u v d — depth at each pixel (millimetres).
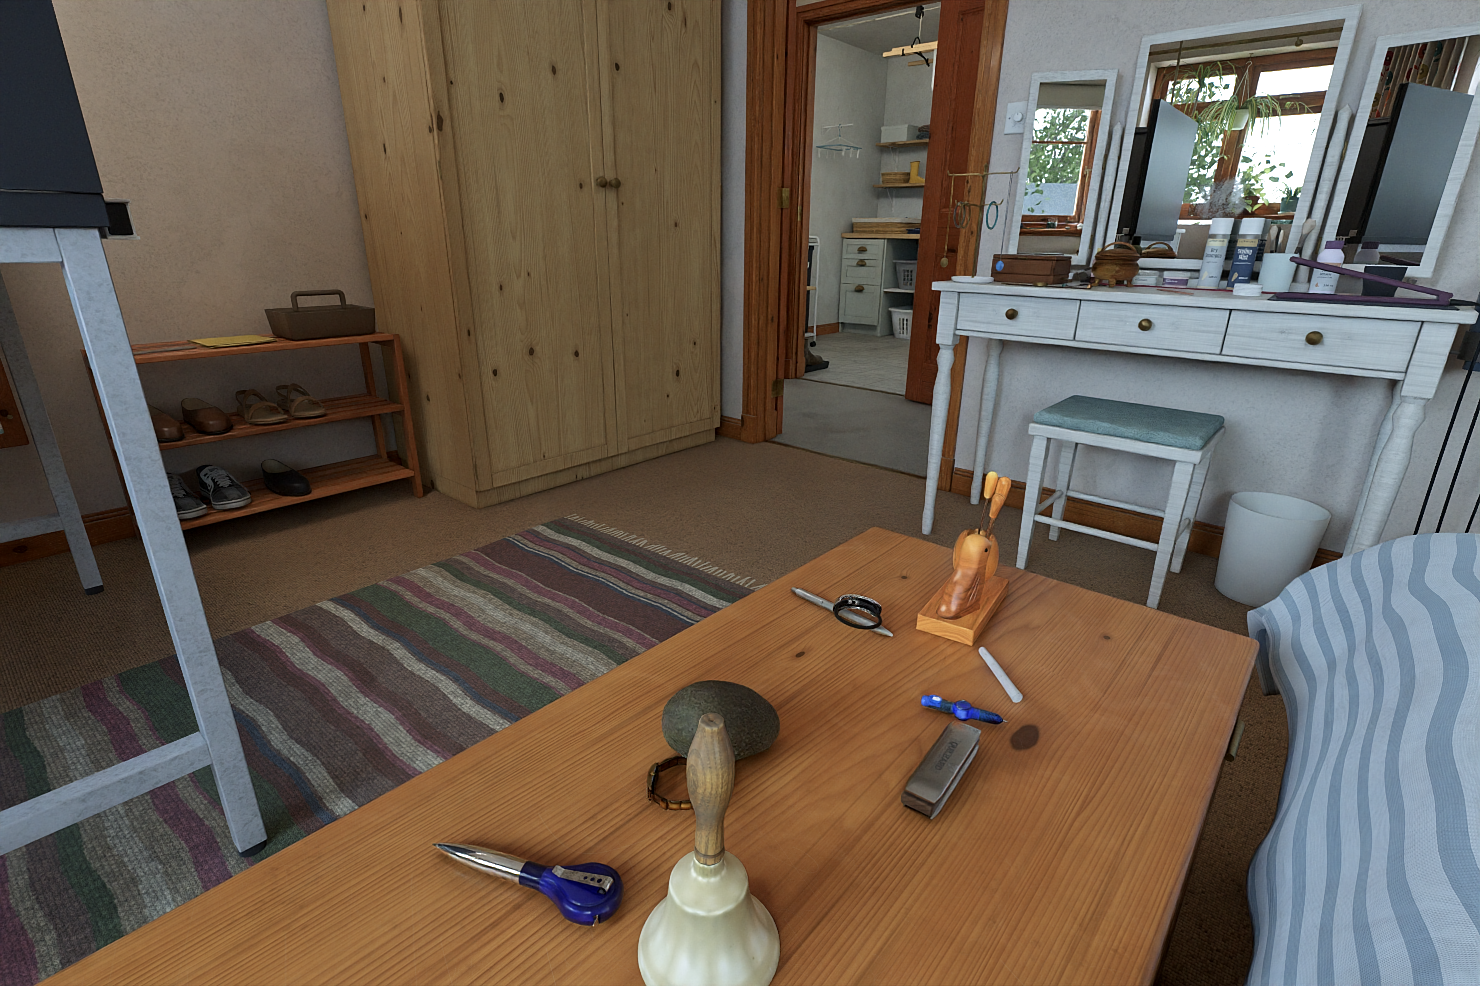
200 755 968
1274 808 1174
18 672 1483
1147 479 2184
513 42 2089
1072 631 760
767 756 571
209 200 2102
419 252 2197
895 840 494
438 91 1957
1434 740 473
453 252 2092
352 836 490
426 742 1291
